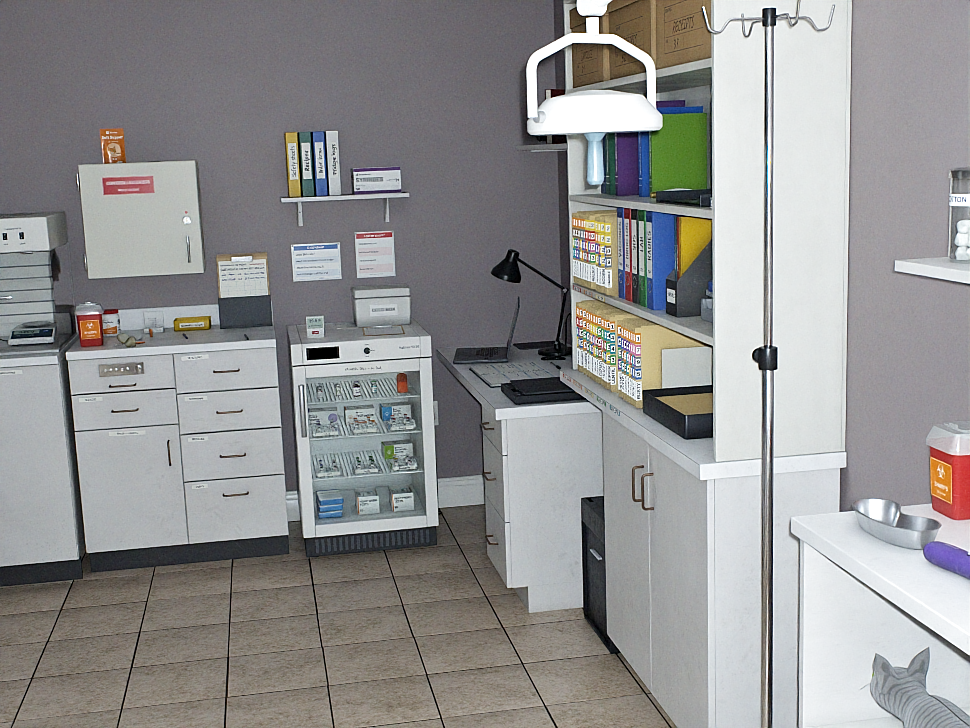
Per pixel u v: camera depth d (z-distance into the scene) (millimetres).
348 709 3631
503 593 4533
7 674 3975
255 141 5236
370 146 5329
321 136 5106
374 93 5295
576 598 4355
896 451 2693
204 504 4906
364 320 5199
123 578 4855
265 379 4869
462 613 4352
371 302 5189
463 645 4070
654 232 3309
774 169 2779
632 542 3514
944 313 2466
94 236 4919
